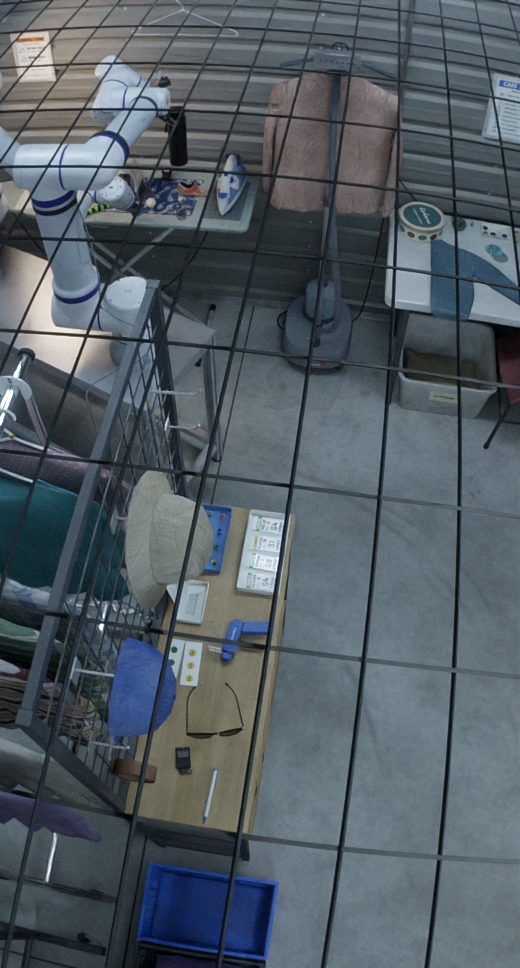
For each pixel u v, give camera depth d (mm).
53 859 2347
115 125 2058
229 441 3457
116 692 1247
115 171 1957
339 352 3514
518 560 3171
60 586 1178
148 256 3710
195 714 1943
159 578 1435
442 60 2550
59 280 2321
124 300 2407
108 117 2323
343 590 3103
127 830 2617
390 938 2420
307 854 2582
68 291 2356
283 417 3524
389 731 2813
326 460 3410
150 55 2690
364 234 3385
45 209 2040
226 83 2780
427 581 3123
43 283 2853
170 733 1917
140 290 2430
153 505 1420
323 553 3184
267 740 2797
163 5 2497
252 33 2561
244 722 1934
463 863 2554
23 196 3056
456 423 3520
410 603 3075
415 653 2969
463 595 3092
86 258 2286
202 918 2446
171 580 1441
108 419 1337
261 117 2908
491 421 3530
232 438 3465
